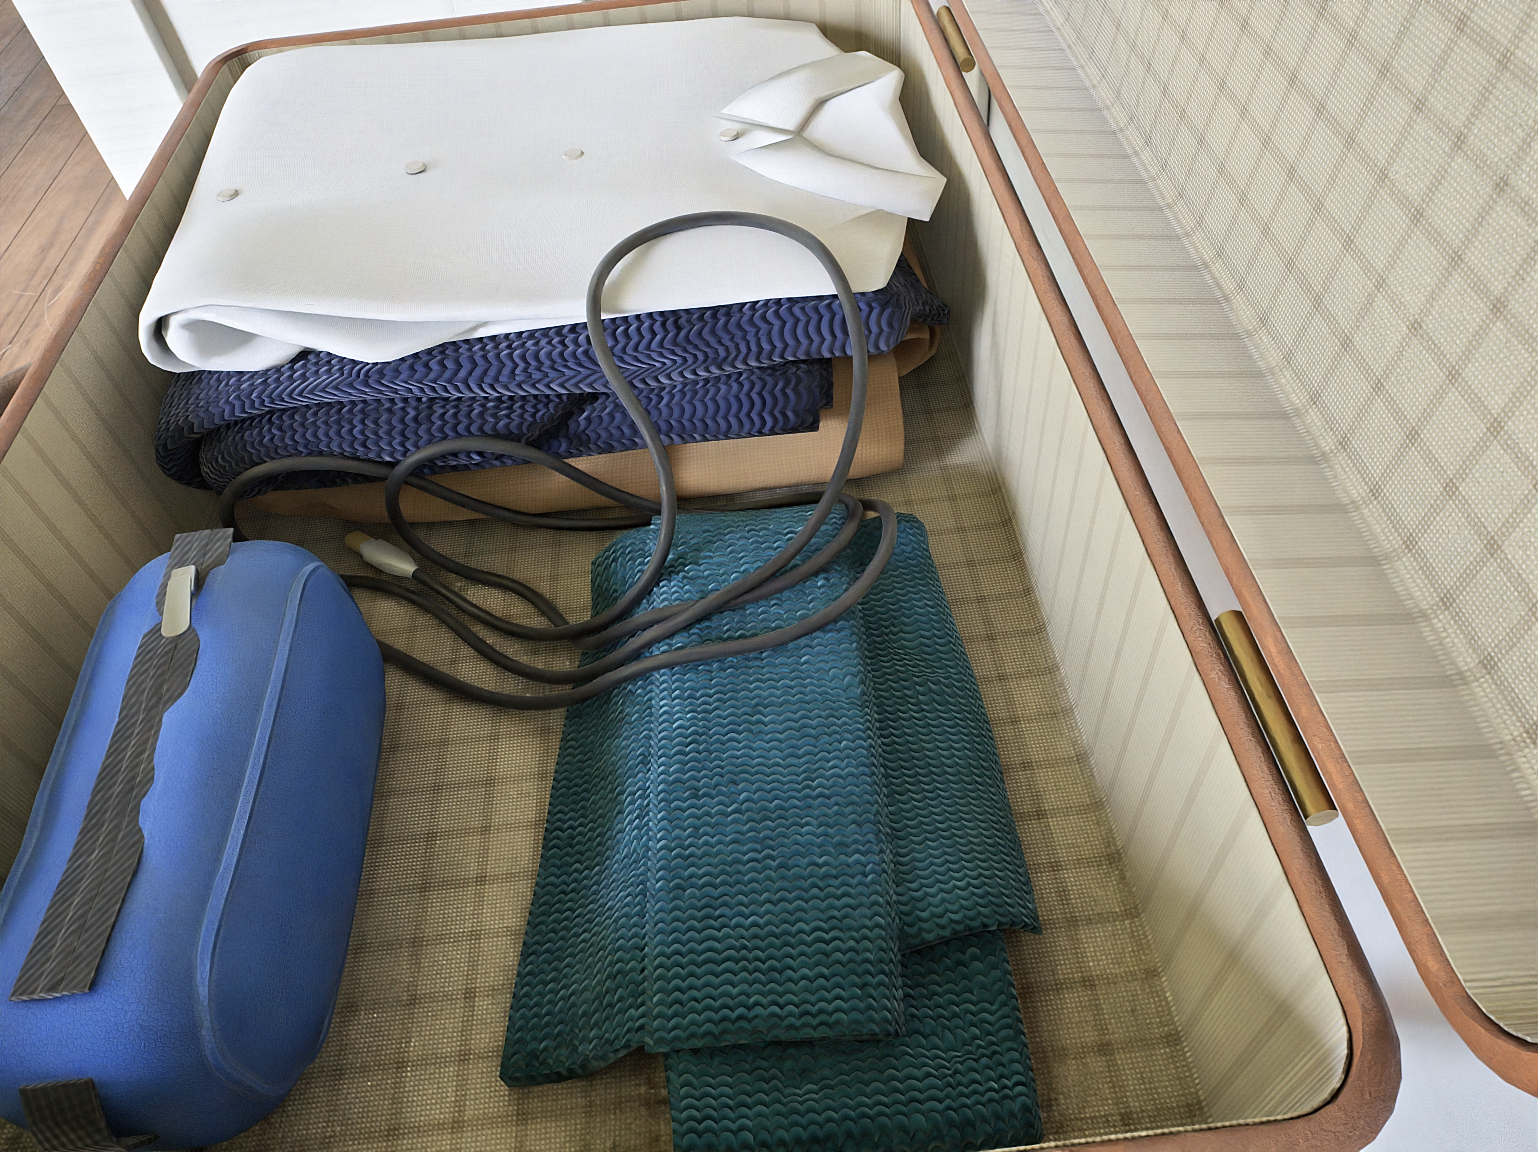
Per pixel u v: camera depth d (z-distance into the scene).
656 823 0.347
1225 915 0.283
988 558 0.462
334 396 0.425
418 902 0.378
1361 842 0.239
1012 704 0.413
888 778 0.364
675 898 0.329
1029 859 0.372
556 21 0.595
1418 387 0.282
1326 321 0.319
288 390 0.422
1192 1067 0.321
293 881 0.317
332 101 0.536
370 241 0.454
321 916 0.330
